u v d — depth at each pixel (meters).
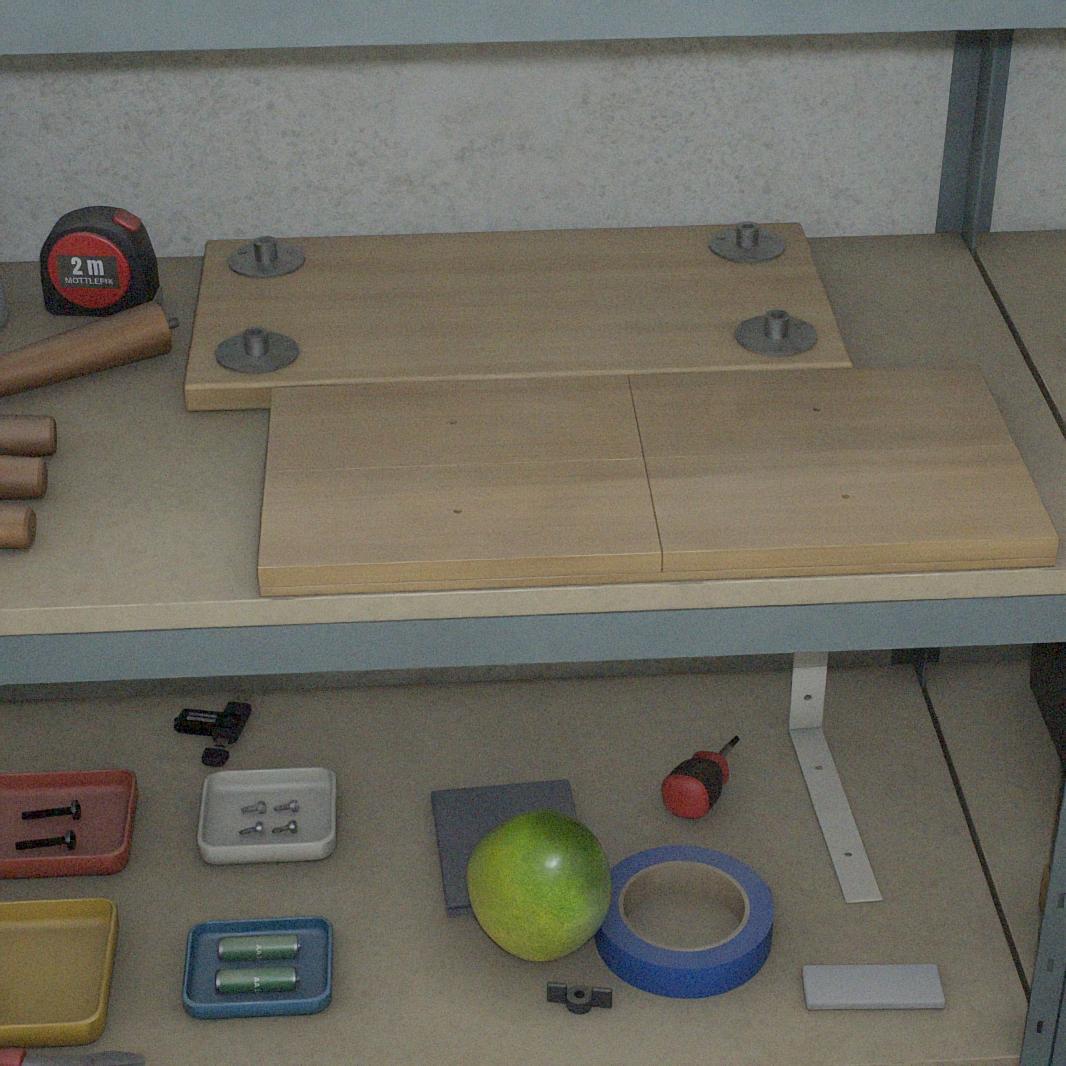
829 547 1.092
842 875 1.428
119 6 0.915
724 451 1.167
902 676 1.611
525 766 1.525
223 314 1.300
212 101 1.360
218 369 1.244
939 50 1.372
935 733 1.554
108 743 1.548
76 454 1.201
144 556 1.117
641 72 1.367
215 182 1.390
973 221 1.401
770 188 1.416
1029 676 1.610
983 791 1.501
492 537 1.098
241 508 1.155
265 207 1.401
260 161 1.384
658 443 1.174
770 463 1.157
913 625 1.118
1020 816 1.479
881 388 1.224
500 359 1.253
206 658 1.101
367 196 1.401
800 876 1.430
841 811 1.481
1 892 1.420
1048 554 1.102
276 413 1.202
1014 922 1.394
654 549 1.089
